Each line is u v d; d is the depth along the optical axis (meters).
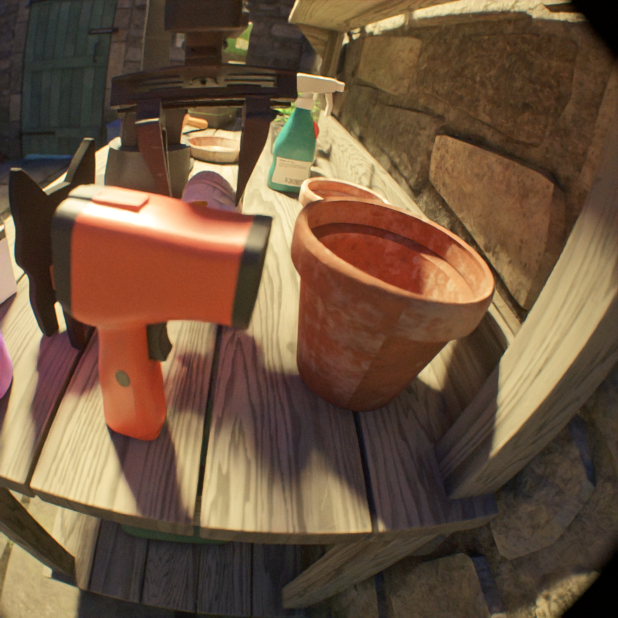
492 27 0.301
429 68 0.468
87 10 2.243
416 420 0.287
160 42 0.438
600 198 0.130
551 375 0.160
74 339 0.269
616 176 0.117
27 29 2.233
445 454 0.246
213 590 0.595
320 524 0.204
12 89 2.584
